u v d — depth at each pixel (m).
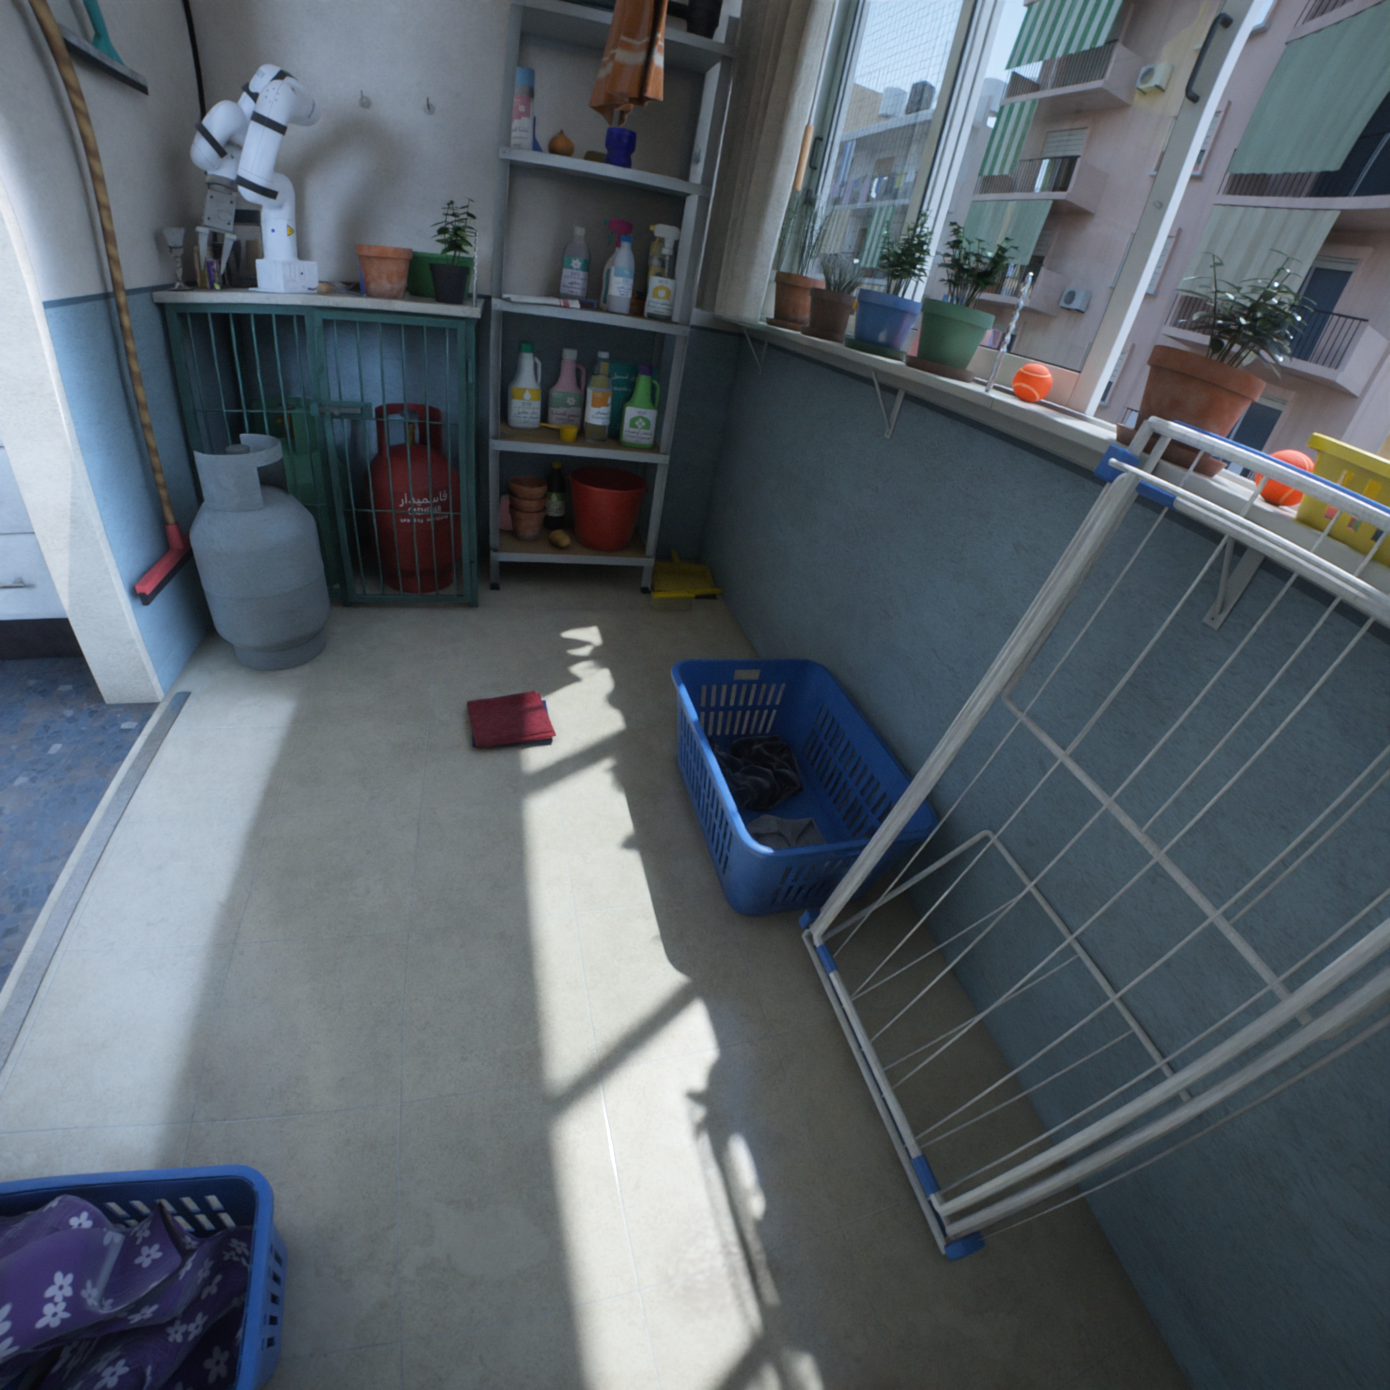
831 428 1.525
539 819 1.284
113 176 0.948
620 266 1.591
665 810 1.372
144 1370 0.449
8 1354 0.377
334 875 1.075
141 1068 0.736
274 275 1.258
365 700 1.485
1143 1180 0.729
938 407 1.139
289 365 1.717
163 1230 0.520
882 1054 0.988
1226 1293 0.591
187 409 1.354
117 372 1.078
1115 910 0.814
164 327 1.242
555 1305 0.640
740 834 1.008
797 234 1.851
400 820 1.210
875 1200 0.797
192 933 0.920
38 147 0.767
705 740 1.192
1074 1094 0.861
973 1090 0.954
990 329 1.007
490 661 1.718
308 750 1.312
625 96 1.028
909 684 1.271
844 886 1.004
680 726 1.416
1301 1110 0.548
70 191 0.844
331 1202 0.676
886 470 1.314
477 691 1.597
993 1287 0.711
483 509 2.195
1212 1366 0.593
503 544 2.051
